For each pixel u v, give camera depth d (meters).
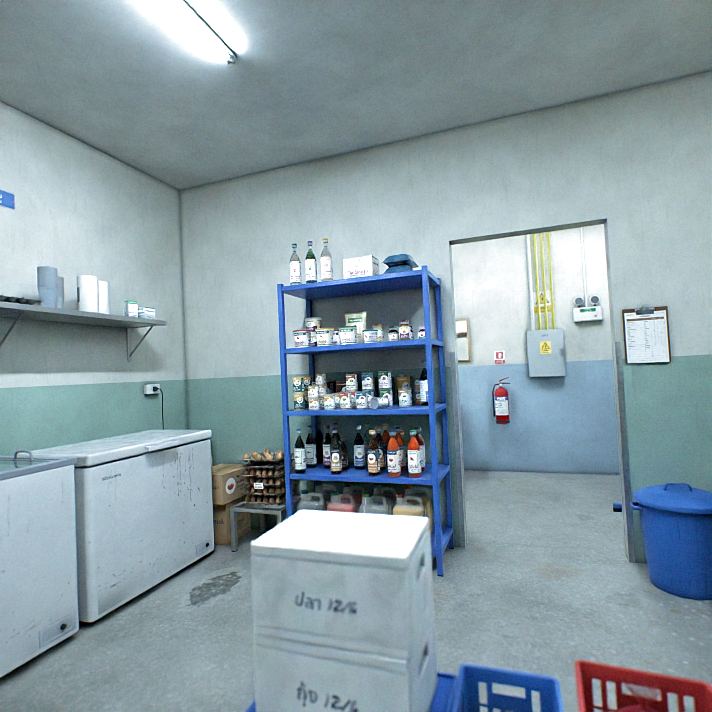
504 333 5.142
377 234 3.257
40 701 1.738
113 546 2.348
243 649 2.009
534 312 5.033
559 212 2.846
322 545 1.321
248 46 2.219
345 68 2.413
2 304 2.221
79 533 2.244
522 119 2.928
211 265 3.750
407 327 2.763
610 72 2.552
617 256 2.732
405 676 1.200
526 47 2.318
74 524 2.157
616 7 2.083
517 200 2.932
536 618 2.144
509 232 2.955
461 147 3.060
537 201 2.891
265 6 1.984
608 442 4.770
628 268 2.711
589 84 2.654
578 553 2.847
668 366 2.635
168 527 2.707
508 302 5.131
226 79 2.457
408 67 2.429
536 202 2.893
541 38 2.259
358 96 2.664
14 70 2.309
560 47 2.330
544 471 4.980
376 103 2.742
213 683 1.795
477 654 1.897
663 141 2.658
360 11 2.036
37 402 2.654
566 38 2.267
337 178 3.370
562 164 2.843
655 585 2.382
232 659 1.942
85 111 2.685
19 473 1.937
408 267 2.808
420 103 2.764
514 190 2.939
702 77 2.596
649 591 2.343
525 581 2.514
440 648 1.950
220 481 3.223
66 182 2.901
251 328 3.609
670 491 2.385
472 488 4.477
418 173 3.159
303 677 1.308
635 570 2.582
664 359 2.628
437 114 2.893
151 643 2.088
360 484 3.277
